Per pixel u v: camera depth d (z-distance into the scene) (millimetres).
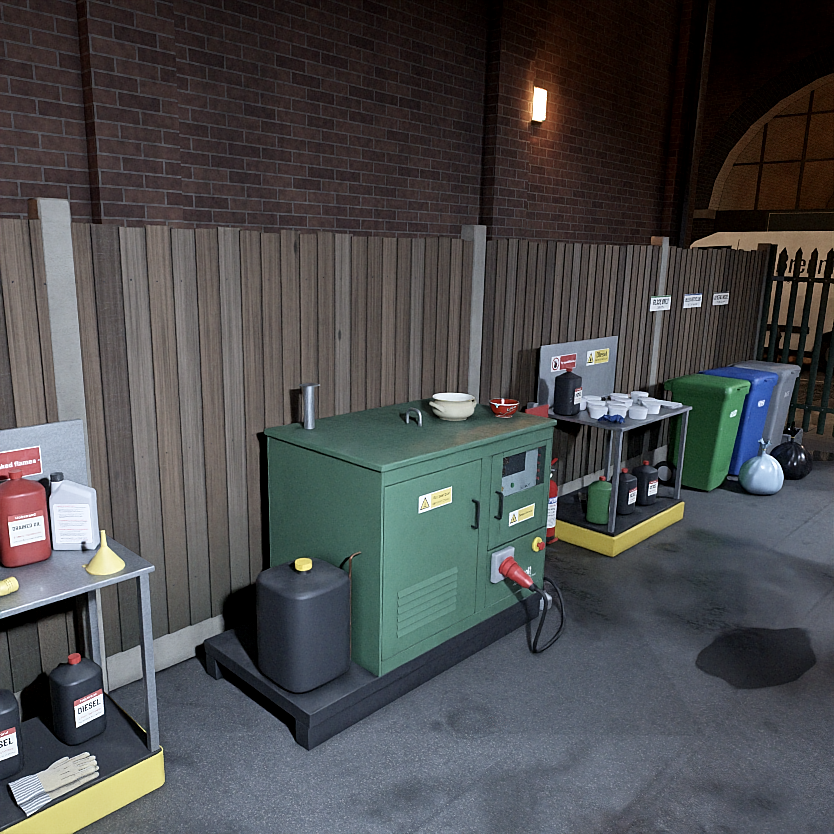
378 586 2863
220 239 3061
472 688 3162
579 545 4706
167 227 2894
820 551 4735
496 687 3174
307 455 3058
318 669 2824
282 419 3467
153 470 3032
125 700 3019
